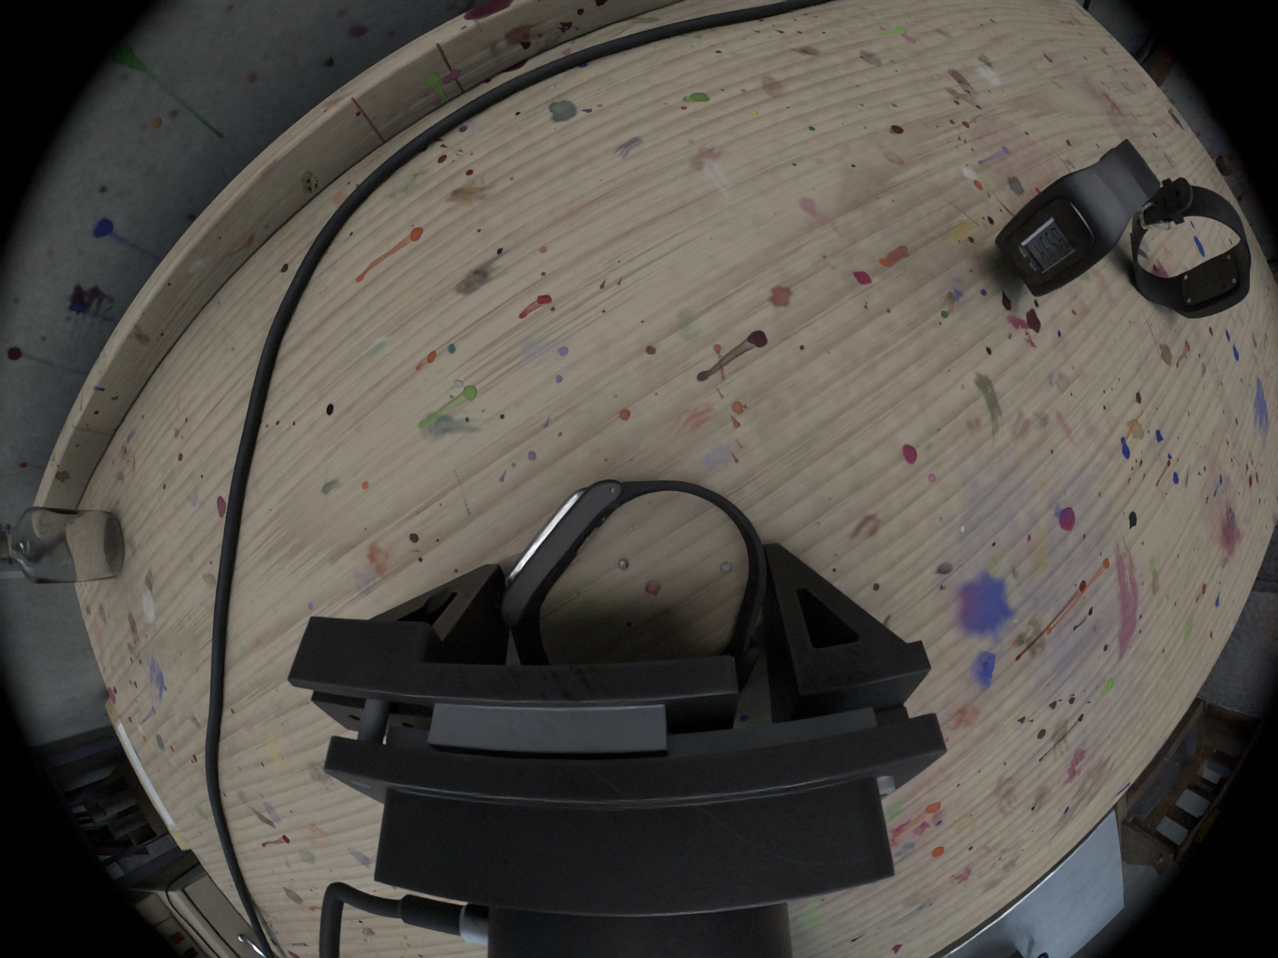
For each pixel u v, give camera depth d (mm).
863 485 144
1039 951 246
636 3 159
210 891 464
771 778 61
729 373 149
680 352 151
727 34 163
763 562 124
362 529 153
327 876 141
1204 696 561
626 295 154
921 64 157
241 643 152
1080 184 83
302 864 142
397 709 82
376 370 157
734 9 165
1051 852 121
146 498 163
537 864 55
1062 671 132
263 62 111
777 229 153
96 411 145
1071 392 141
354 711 83
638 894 51
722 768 63
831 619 111
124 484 165
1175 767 795
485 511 150
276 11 92
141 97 75
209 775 142
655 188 157
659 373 151
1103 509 136
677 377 150
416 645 83
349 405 157
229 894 141
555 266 156
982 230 149
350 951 135
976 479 141
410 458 154
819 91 158
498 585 130
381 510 153
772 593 121
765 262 152
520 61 166
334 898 66
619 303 154
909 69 157
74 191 77
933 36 159
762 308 151
